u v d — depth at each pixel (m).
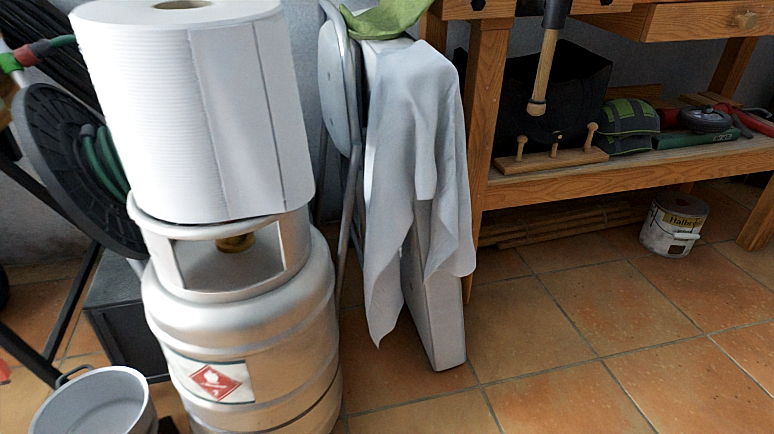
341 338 1.193
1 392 1.054
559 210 1.701
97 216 0.795
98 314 0.937
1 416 1.005
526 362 1.136
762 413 1.028
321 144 1.310
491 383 1.088
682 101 1.523
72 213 0.750
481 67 0.909
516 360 1.141
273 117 0.533
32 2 1.047
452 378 1.096
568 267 1.435
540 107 0.819
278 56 0.527
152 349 1.025
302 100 1.361
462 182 0.764
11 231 1.361
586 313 1.274
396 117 0.661
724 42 1.625
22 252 1.407
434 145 0.744
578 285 1.367
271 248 0.725
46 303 1.287
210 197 0.551
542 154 1.149
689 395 1.064
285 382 0.732
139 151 0.522
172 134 0.502
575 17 1.170
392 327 0.973
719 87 1.529
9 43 1.068
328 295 0.744
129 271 1.009
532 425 0.999
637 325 1.239
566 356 1.152
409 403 1.042
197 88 0.480
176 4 0.556
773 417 1.020
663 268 1.435
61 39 0.868
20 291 1.326
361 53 0.884
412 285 1.060
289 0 1.205
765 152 1.281
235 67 0.483
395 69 0.666
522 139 1.076
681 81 1.674
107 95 0.497
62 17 1.070
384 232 0.732
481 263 1.447
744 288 1.363
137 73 0.465
